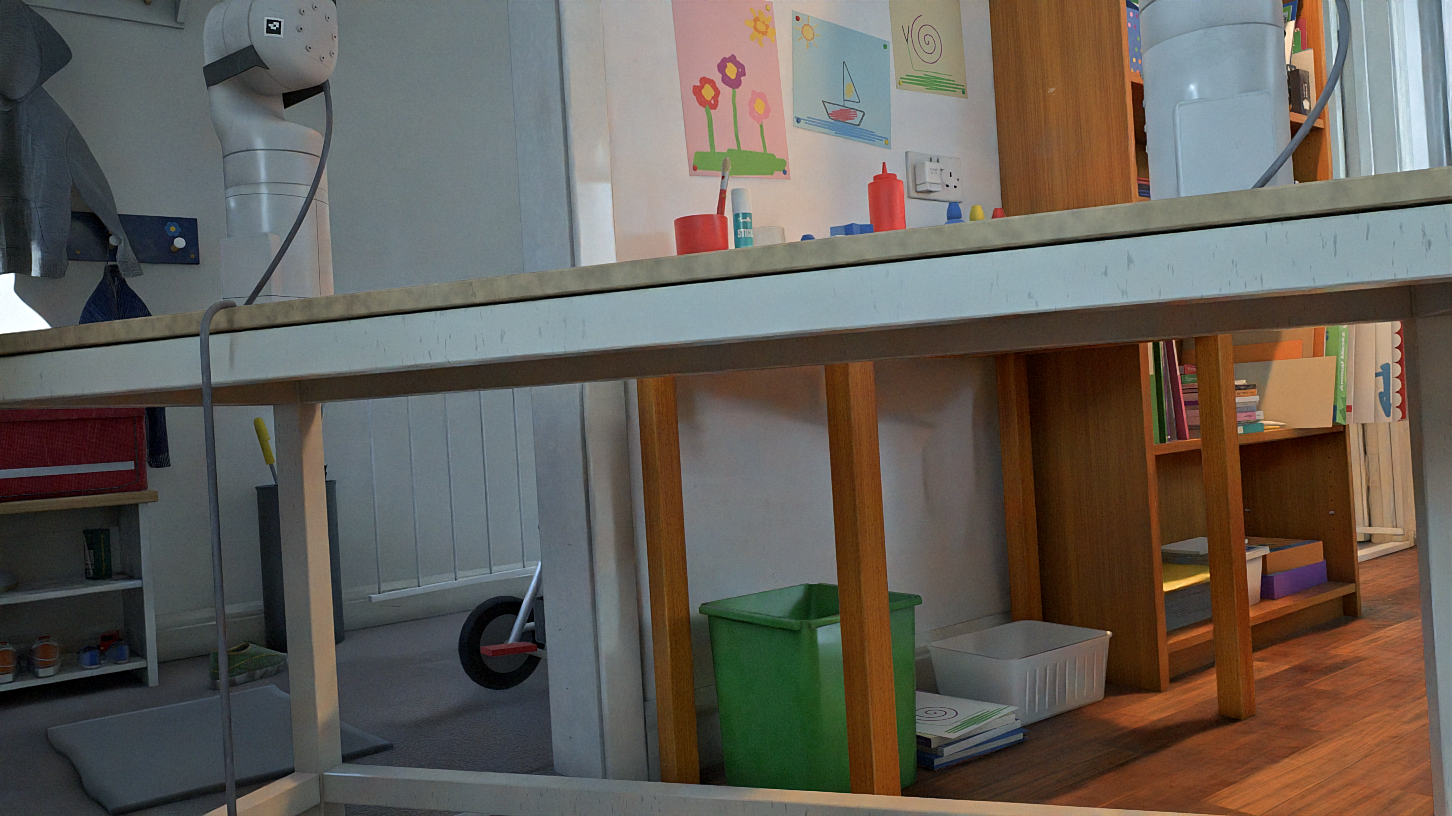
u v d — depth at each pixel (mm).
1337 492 2420
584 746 1591
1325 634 2254
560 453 1608
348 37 3102
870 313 618
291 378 771
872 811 1062
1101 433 1971
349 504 3047
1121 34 1931
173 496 2778
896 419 1956
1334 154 3446
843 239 621
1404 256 530
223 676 736
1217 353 1719
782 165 1815
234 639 2834
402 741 1886
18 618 2566
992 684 1756
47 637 2400
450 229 3265
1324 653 2098
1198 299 567
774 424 1782
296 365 752
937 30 2067
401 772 1263
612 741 1552
